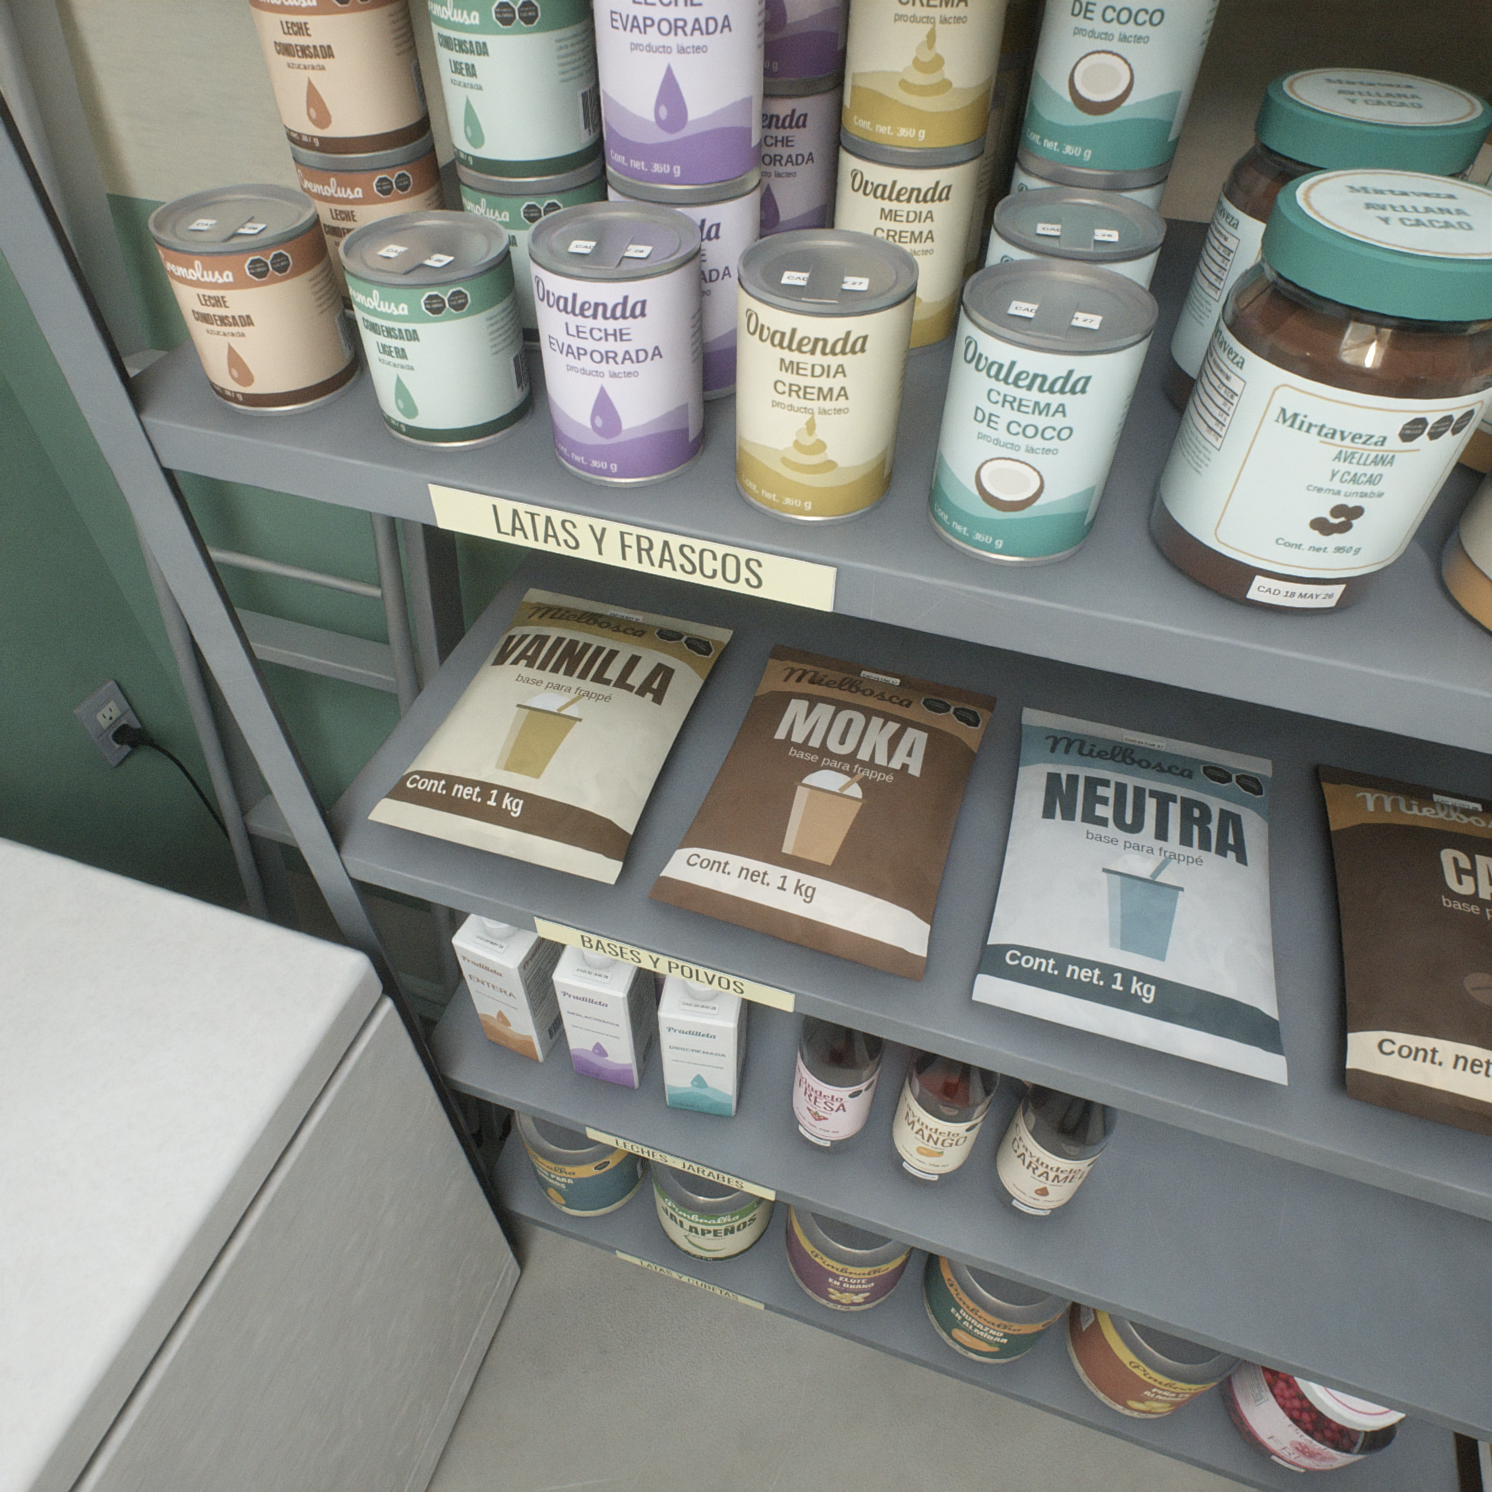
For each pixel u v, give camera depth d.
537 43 0.471
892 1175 1.010
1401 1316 0.929
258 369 0.507
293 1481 0.910
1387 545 0.400
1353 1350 0.910
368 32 0.499
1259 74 0.650
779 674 0.888
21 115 0.820
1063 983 0.697
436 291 0.449
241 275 0.475
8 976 0.802
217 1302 0.729
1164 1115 0.682
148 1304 0.656
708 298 0.500
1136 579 0.441
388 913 1.858
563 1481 1.294
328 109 0.515
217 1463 0.781
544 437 0.514
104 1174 0.701
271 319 0.493
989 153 0.582
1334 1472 1.173
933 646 0.964
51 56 0.846
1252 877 0.749
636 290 0.419
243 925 0.835
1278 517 0.394
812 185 0.614
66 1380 0.619
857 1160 1.019
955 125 0.491
